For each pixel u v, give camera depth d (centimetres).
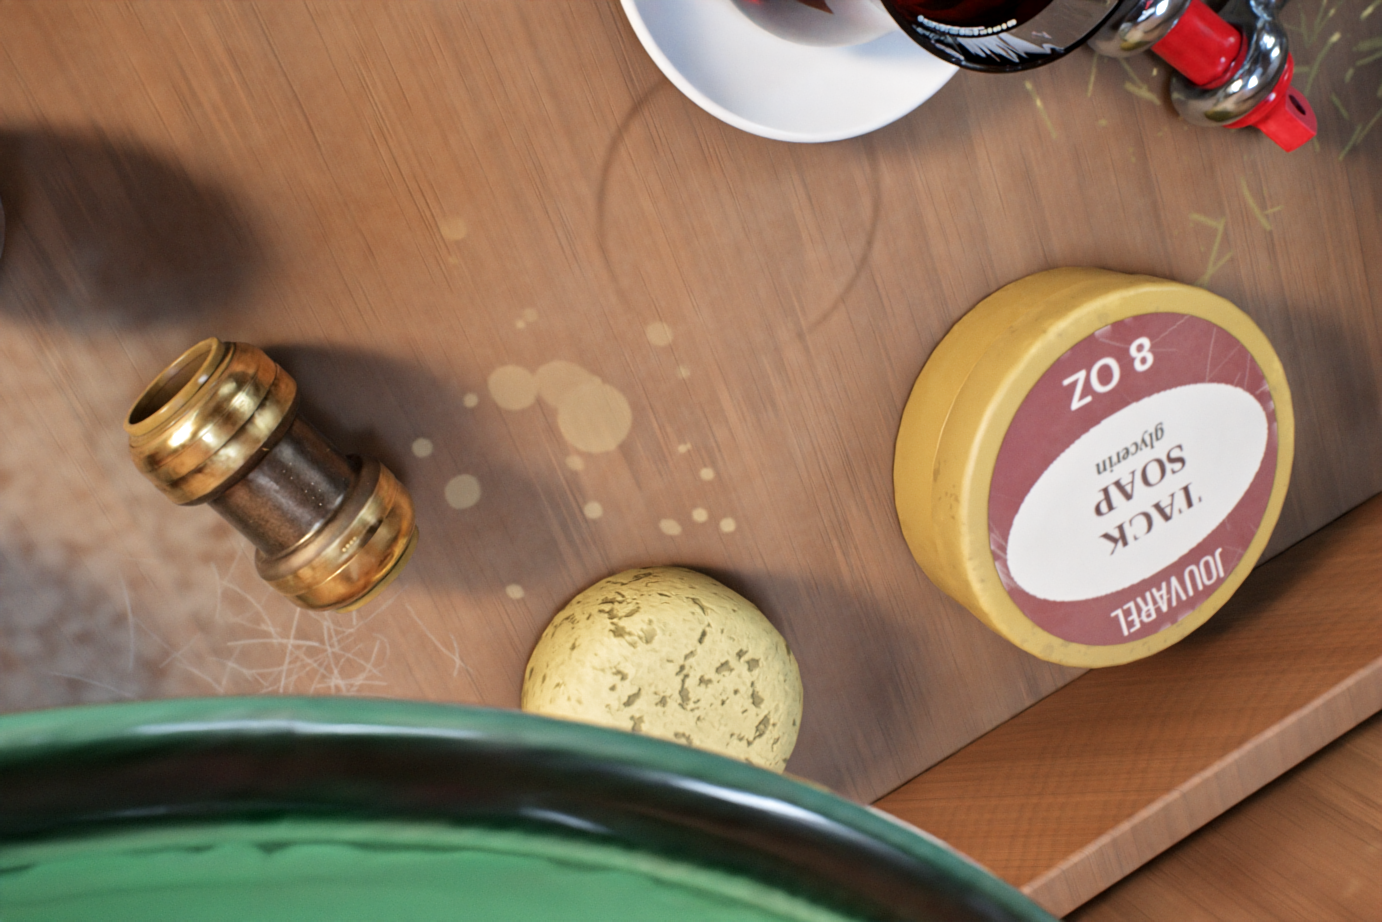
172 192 32.4
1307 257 44.4
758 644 37.0
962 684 44.0
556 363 36.7
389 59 33.3
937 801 42.9
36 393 32.5
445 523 36.7
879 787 43.9
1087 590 39.9
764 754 37.8
